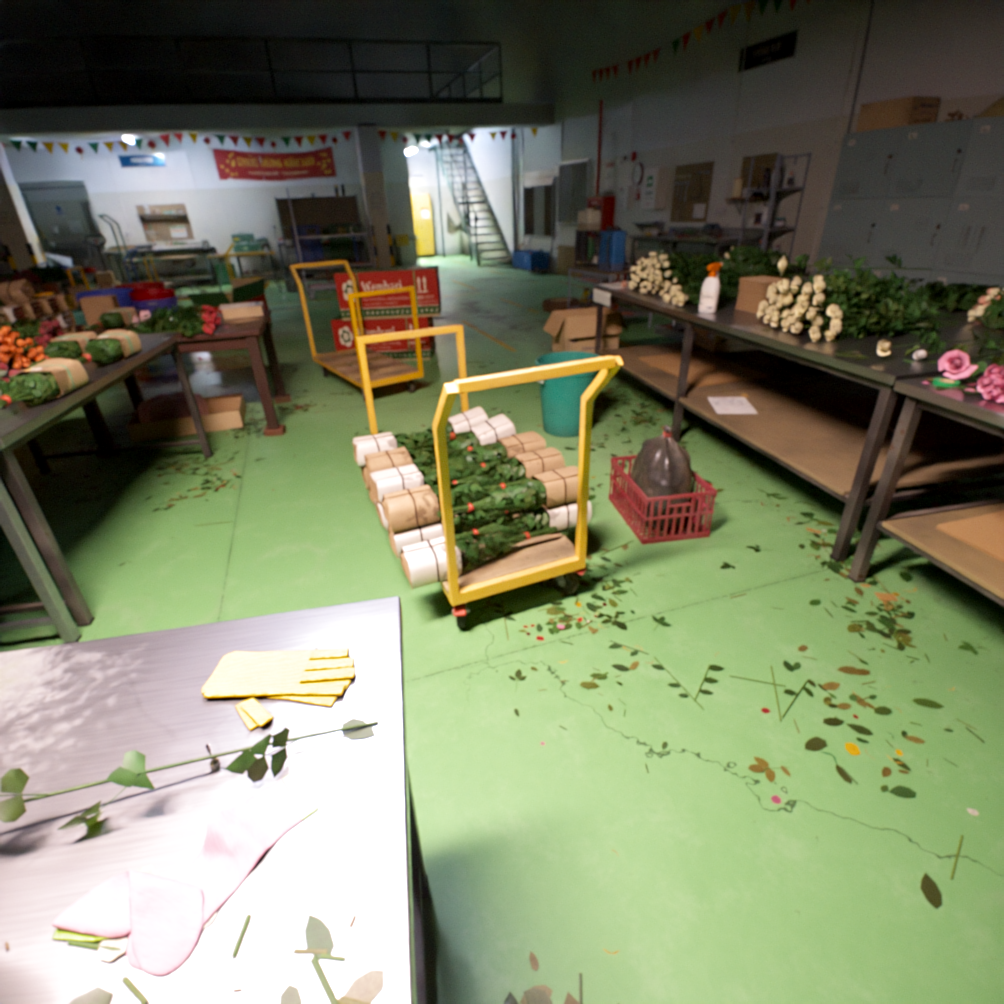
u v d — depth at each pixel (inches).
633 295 149.54
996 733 61.89
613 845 53.23
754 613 81.13
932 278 186.45
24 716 30.30
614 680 71.04
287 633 35.03
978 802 55.14
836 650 74.04
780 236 261.10
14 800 23.47
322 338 278.60
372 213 433.26
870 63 208.36
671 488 96.53
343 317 219.88
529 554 82.96
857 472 84.85
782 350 97.53
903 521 79.43
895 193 192.59
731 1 258.10
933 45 186.63
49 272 295.28
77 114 358.70
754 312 118.77
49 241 607.74
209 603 89.79
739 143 274.12
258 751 25.51
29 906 21.74
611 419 155.74
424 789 59.18
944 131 174.48
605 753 61.87
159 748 27.99
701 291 121.64
